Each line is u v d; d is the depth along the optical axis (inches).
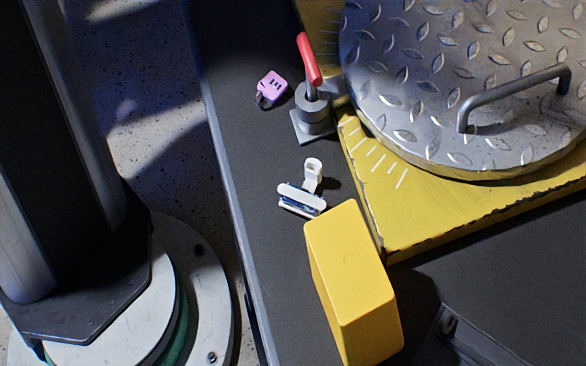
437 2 37.06
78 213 60.16
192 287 66.07
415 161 33.00
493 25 35.99
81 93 55.52
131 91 80.57
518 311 30.47
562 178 32.41
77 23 86.41
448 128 33.24
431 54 35.44
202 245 68.00
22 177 54.52
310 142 35.58
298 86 35.31
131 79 81.43
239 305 66.92
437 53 35.44
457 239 32.33
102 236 63.38
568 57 34.61
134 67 82.26
